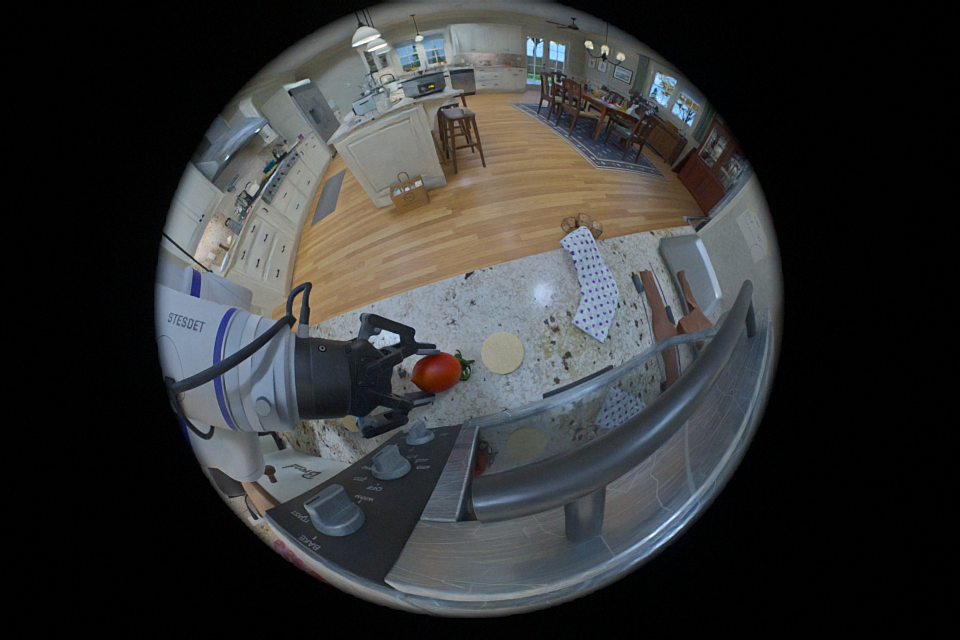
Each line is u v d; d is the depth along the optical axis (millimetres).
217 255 613
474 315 293
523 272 303
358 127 761
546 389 250
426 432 189
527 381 257
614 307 261
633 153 1672
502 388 259
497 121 2014
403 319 304
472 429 169
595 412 203
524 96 2564
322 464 199
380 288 1367
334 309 1374
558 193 1453
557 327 273
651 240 292
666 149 1332
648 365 188
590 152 1646
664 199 1363
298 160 1429
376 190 1402
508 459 200
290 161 1226
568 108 1418
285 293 1449
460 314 296
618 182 1466
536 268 303
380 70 1454
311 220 1822
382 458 104
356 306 1352
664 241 273
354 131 782
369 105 745
